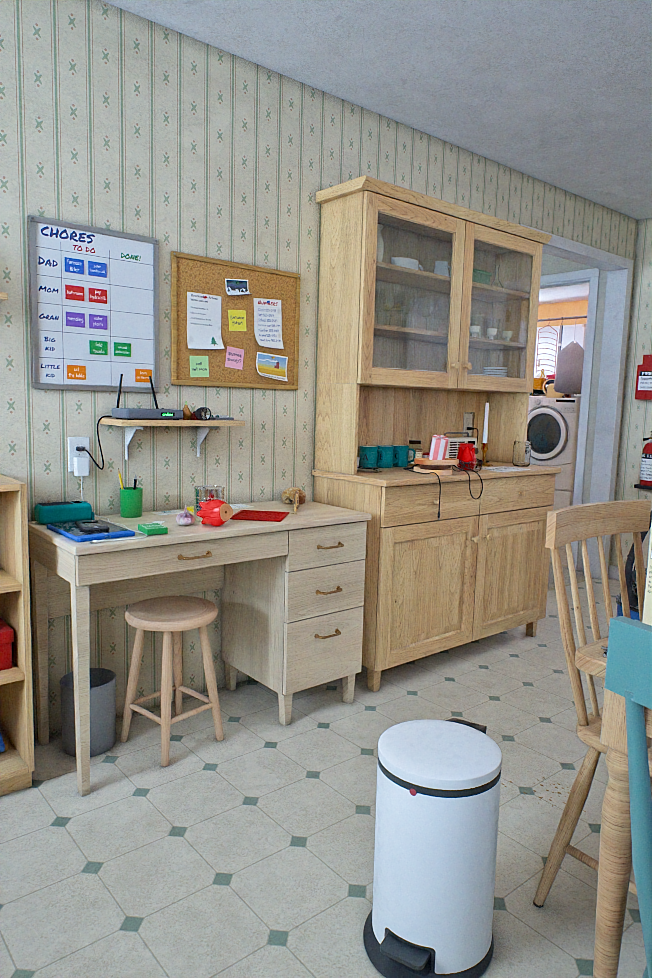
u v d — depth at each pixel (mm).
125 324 2277
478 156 3321
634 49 2311
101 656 2368
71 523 2074
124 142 2213
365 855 1728
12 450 2102
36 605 2156
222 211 2468
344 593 2484
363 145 2852
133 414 2164
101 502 2304
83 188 2147
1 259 2020
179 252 2364
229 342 2540
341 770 2124
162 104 2279
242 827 1827
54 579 2213
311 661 2419
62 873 1631
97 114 2148
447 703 2624
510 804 1969
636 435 4467
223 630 2659
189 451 2495
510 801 1984
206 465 2548
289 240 2669
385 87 2643
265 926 1485
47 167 2072
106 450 2294
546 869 1553
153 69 2246
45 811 1871
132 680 2225
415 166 3058
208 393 2518
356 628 2545
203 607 2236
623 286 4373
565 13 2113
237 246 2524
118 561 1908
